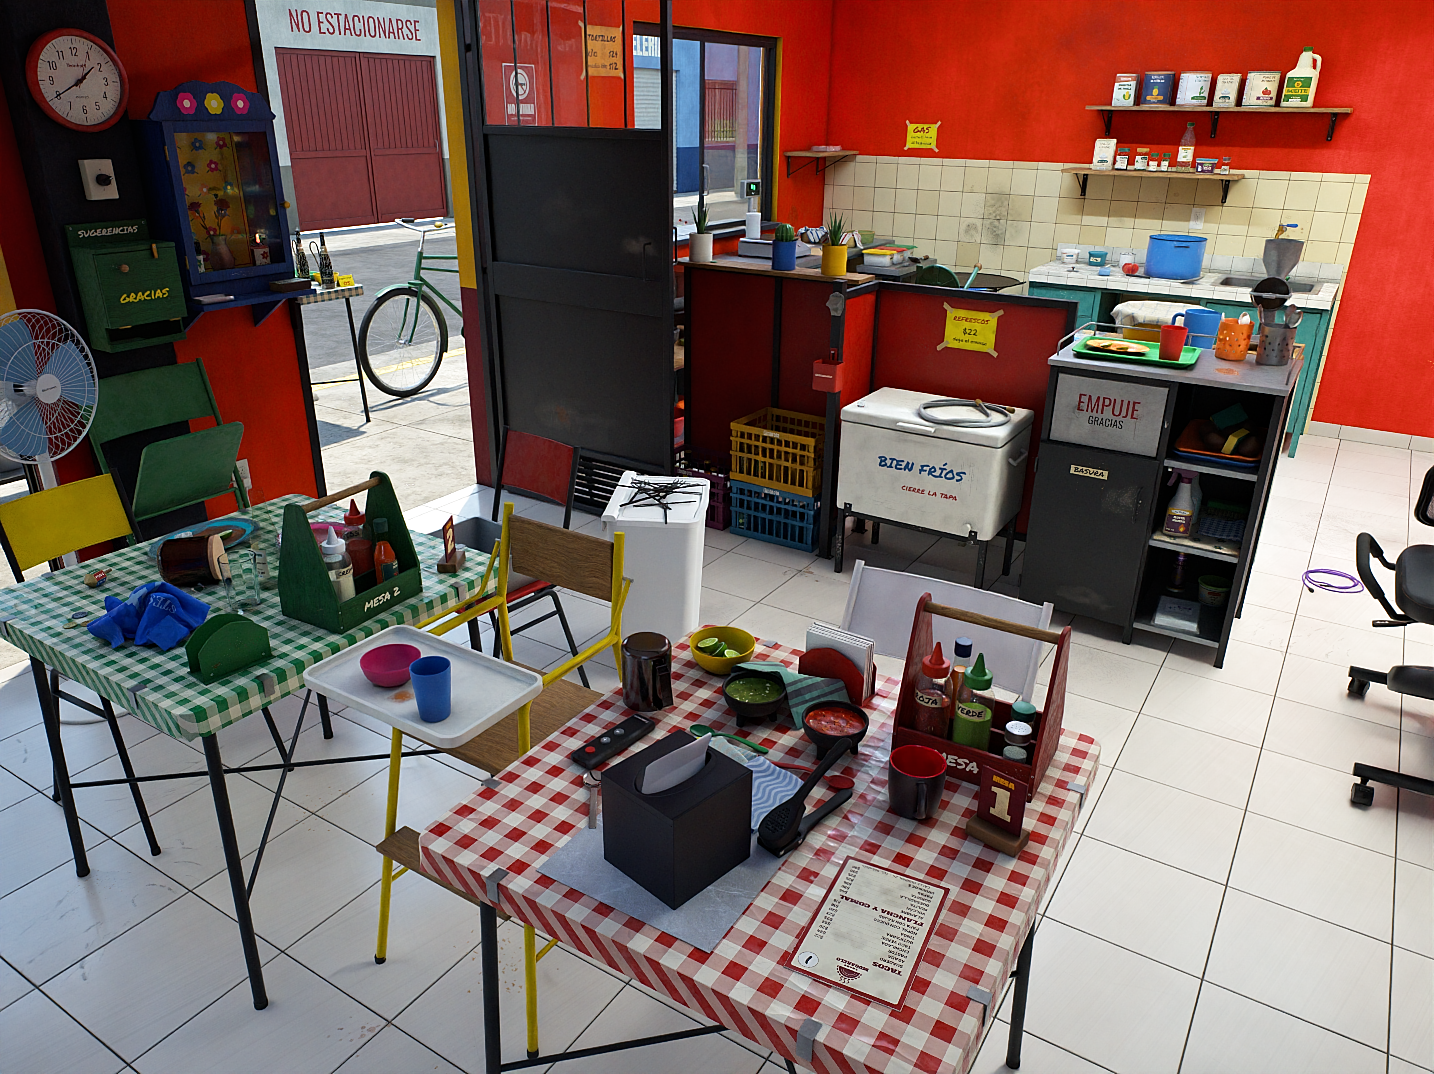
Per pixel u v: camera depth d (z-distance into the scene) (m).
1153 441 3.315
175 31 3.218
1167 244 5.587
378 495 2.180
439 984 2.167
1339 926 2.353
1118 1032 2.074
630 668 1.766
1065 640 1.530
